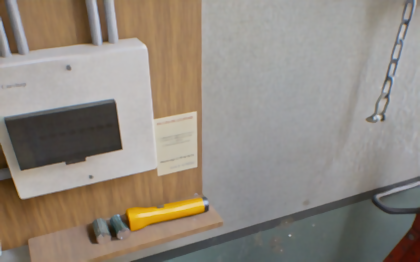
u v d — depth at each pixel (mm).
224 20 863
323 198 1336
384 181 1416
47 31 727
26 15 700
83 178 846
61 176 823
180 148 980
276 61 970
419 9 1049
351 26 997
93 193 957
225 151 1064
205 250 1253
